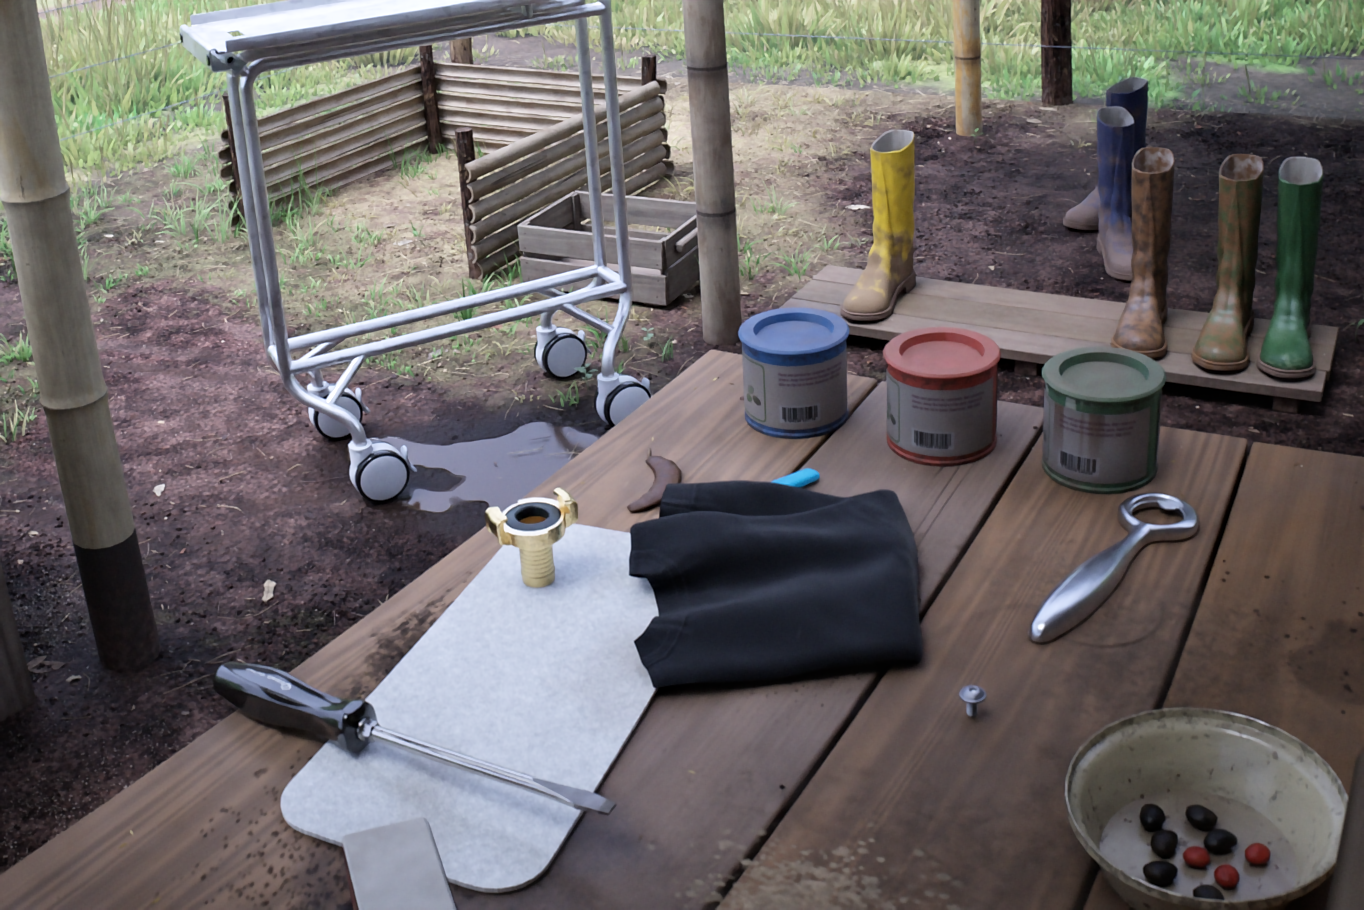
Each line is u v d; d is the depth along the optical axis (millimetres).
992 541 794
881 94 5071
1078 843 539
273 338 2563
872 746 627
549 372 2900
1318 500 775
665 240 3226
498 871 564
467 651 738
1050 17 4619
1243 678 627
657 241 3222
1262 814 528
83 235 4219
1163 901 470
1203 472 832
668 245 3238
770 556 777
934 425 889
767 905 531
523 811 603
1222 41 5172
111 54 6378
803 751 630
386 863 472
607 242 3297
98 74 6064
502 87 4678
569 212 3643
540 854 573
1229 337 2470
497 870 565
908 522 829
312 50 2421
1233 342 2454
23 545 2361
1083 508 814
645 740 653
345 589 2166
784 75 5523
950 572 777
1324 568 705
